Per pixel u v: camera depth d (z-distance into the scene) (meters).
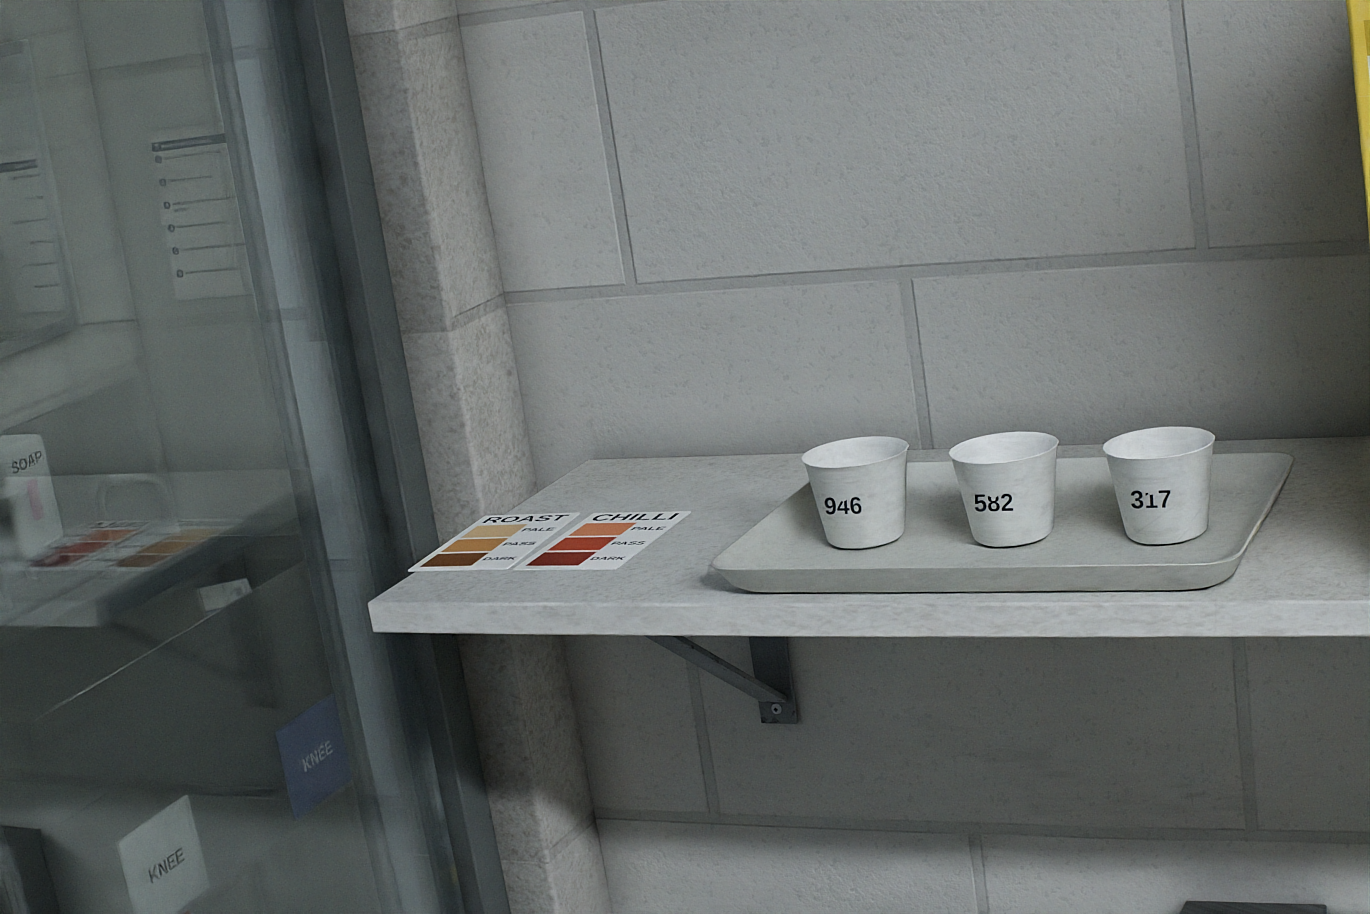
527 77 1.551
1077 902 1.562
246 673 1.414
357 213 1.511
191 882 1.362
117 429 1.315
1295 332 1.383
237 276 1.425
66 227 1.276
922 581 1.209
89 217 1.295
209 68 1.401
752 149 1.498
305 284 1.493
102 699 1.294
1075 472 1.358
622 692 1.666
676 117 1.514
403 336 1.558
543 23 1.534
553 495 1.534
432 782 1.617
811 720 1.607
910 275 1.479
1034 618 1.180
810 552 1.316
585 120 1.543
